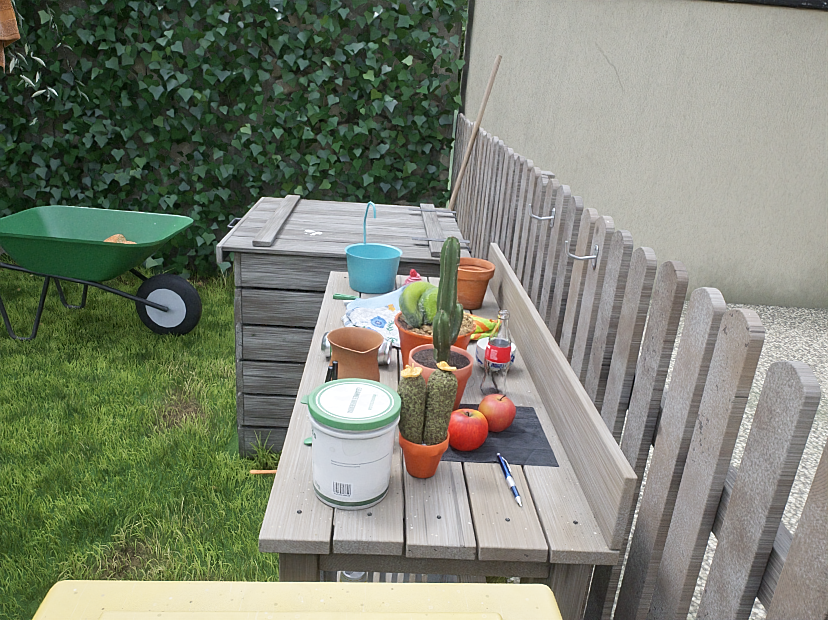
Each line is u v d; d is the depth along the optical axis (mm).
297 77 3969
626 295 1183
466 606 658
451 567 955
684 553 919
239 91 3953
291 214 2614
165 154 4158
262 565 1919
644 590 1049
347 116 4134
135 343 3252
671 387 987
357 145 4158
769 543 750
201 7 3709
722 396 843
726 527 817
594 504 970
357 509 944
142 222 3503
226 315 3752
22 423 2560
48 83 3954
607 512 917
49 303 3691
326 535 891
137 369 3046
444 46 3822
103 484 2243
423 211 2757
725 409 834
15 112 4045
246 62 3871
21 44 3816
